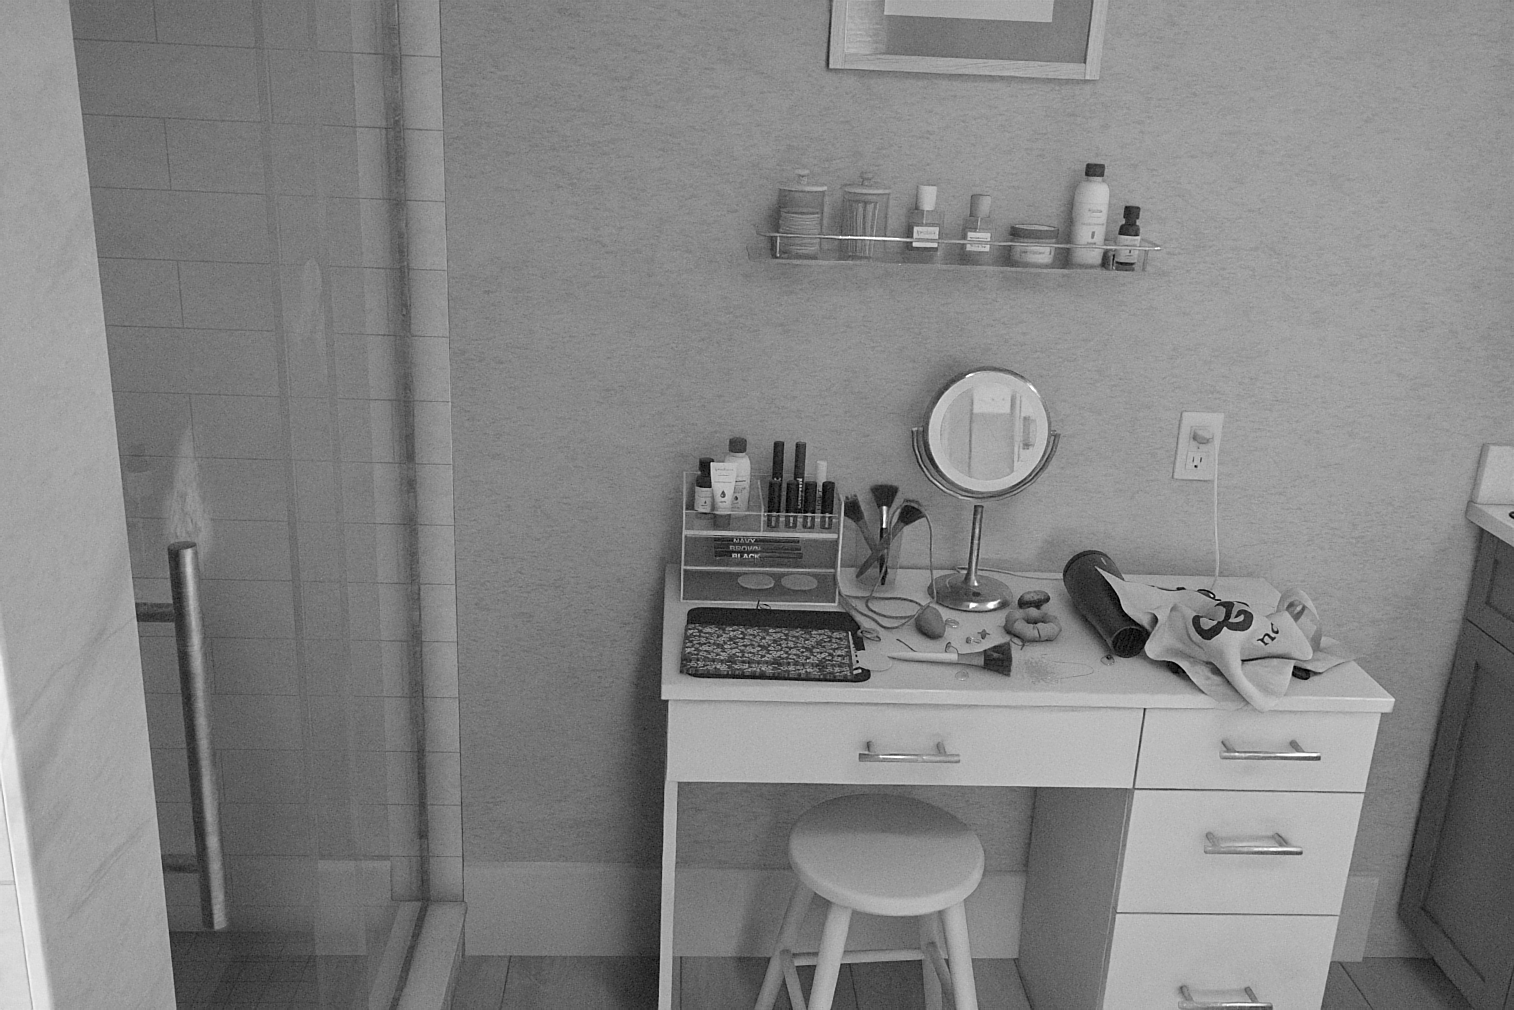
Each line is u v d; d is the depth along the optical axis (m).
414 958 2.280
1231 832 1.956
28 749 0.734
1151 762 1.914
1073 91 2.064
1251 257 2.157
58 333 0.756
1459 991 2.504
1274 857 1.973
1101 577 2.066
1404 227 2.154
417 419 2.156
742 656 1.893
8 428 0.702
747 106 2.047
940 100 2.058
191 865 1.012
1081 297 2.164
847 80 2.042
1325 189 2.129
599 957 2.485
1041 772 1.910
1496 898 2.254
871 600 2.140
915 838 2.079
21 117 0.708
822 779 1.896
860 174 2.011
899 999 2.412
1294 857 1.975
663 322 2.143
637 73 2.024
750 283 2.130
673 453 2.211
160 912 0.933
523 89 2.023
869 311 2.154
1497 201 2.149
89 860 0.816
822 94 2.047
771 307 2.144
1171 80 2.066
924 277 2.141
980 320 2.167
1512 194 2.147
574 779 2.389
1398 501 2.301
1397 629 2.376
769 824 2.437
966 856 2.035
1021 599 2.108
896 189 2.096
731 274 2.125
